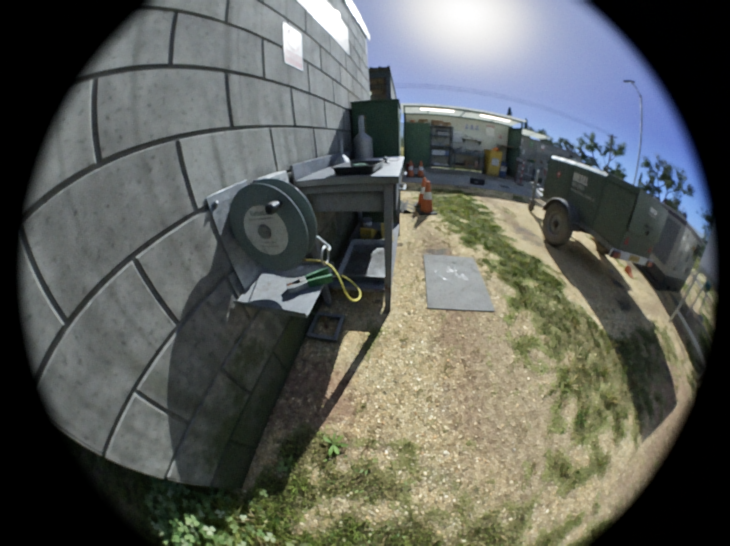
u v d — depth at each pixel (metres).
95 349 0.127
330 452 0.616
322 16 0.626
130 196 0.212
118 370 0.174
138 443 0.146
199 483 0.259
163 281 0.332
